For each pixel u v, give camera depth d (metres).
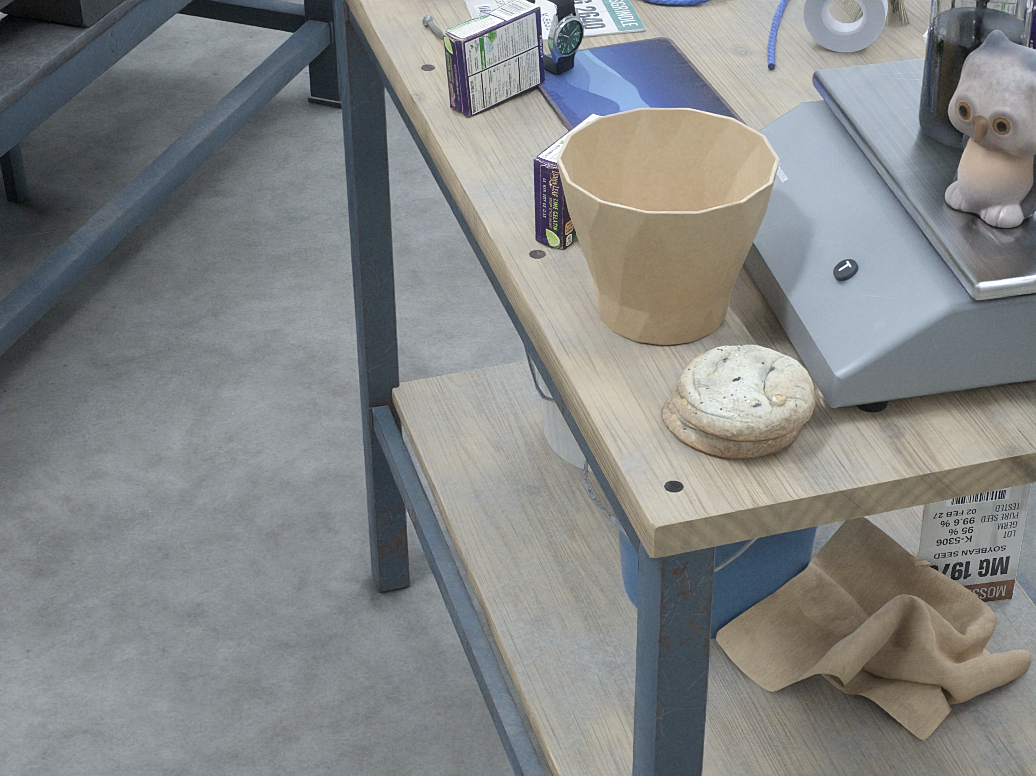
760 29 1.891
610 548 2.135
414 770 2.294
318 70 3.560
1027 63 1.349
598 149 1.490
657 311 1.447
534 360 1.590
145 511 2.674
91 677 2.421
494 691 1.993
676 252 1.398
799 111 1.585
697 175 1.508
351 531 2.637
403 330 3.014
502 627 2.037
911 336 1.362
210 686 2.407
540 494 2.209
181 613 2.511
